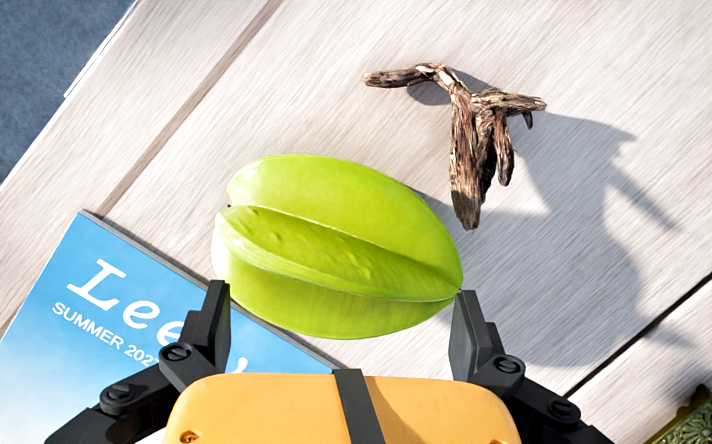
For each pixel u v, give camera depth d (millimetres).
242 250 296
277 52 341
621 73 342
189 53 341
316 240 305
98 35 851
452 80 331
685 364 400
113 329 390
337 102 349
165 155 360
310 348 399
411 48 339
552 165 359
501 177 320
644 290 383
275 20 335
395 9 333
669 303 386
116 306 384
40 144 359
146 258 374
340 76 344
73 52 859
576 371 402
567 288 384
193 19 336
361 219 314
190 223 373
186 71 344
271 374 216
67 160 361
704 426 397
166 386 227
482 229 372
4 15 844
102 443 206
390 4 332
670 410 411
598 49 338
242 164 361
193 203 369
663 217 368
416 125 353
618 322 391
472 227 337
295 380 213
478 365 245
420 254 323
